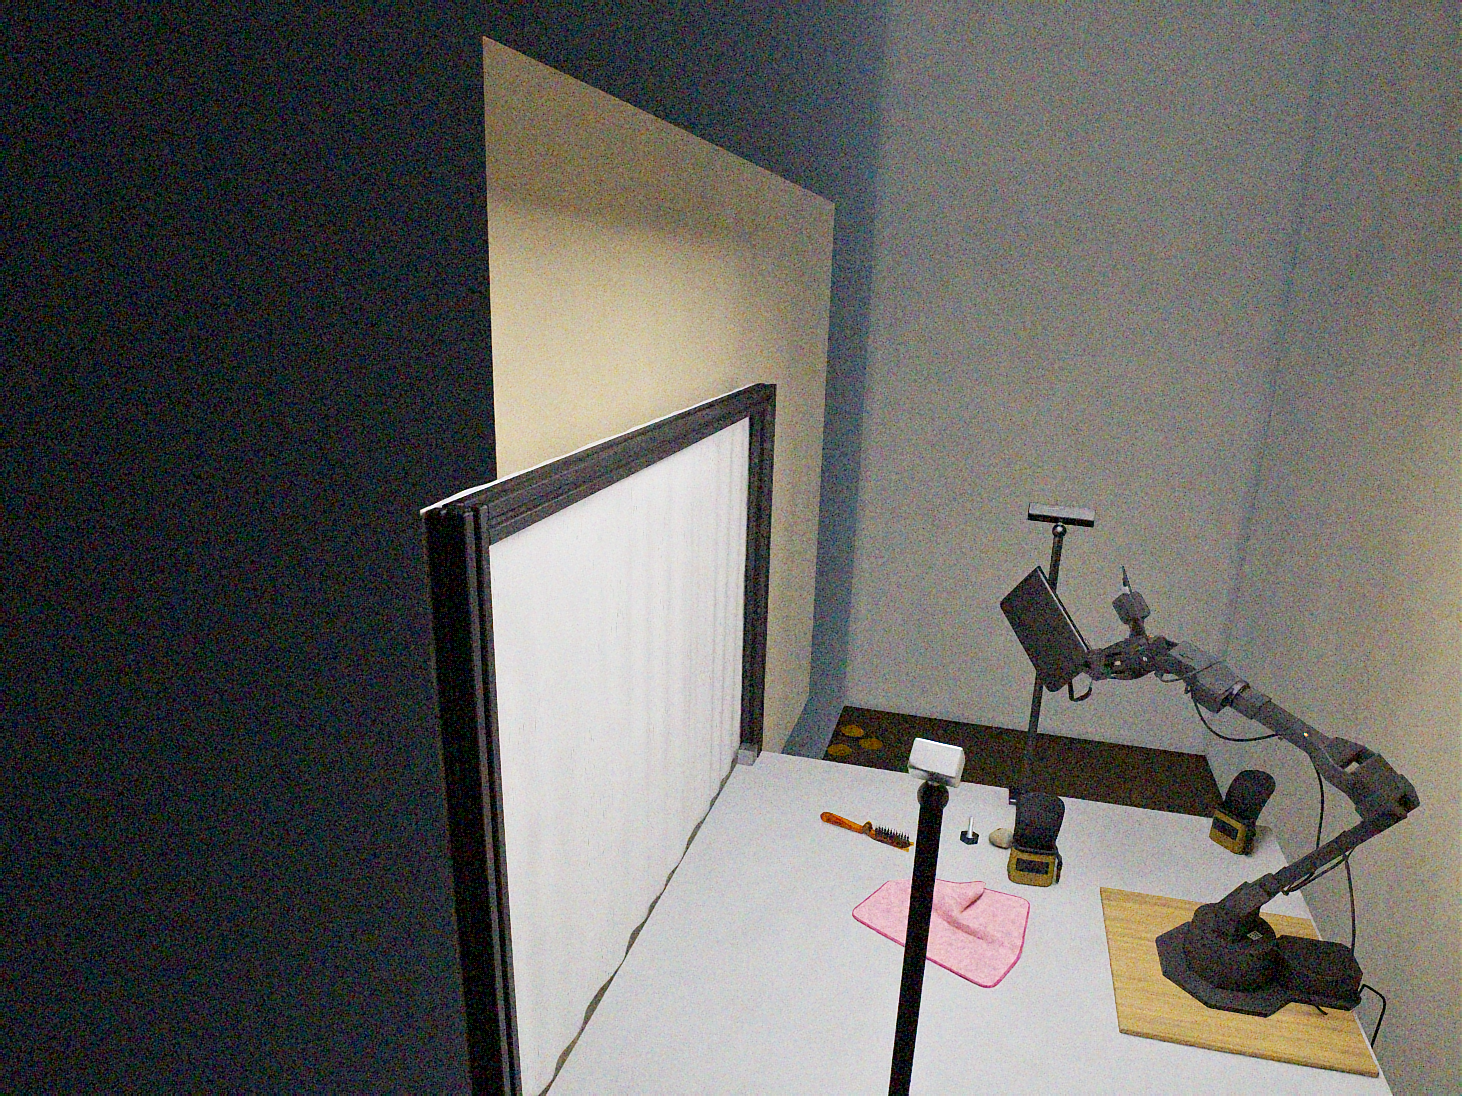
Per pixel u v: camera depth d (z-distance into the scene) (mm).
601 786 1327
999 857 1765
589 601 1222
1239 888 1429
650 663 1482
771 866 1725
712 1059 1281
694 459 1585
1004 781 3532
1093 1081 1249
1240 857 1768
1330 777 1233
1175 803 3390
